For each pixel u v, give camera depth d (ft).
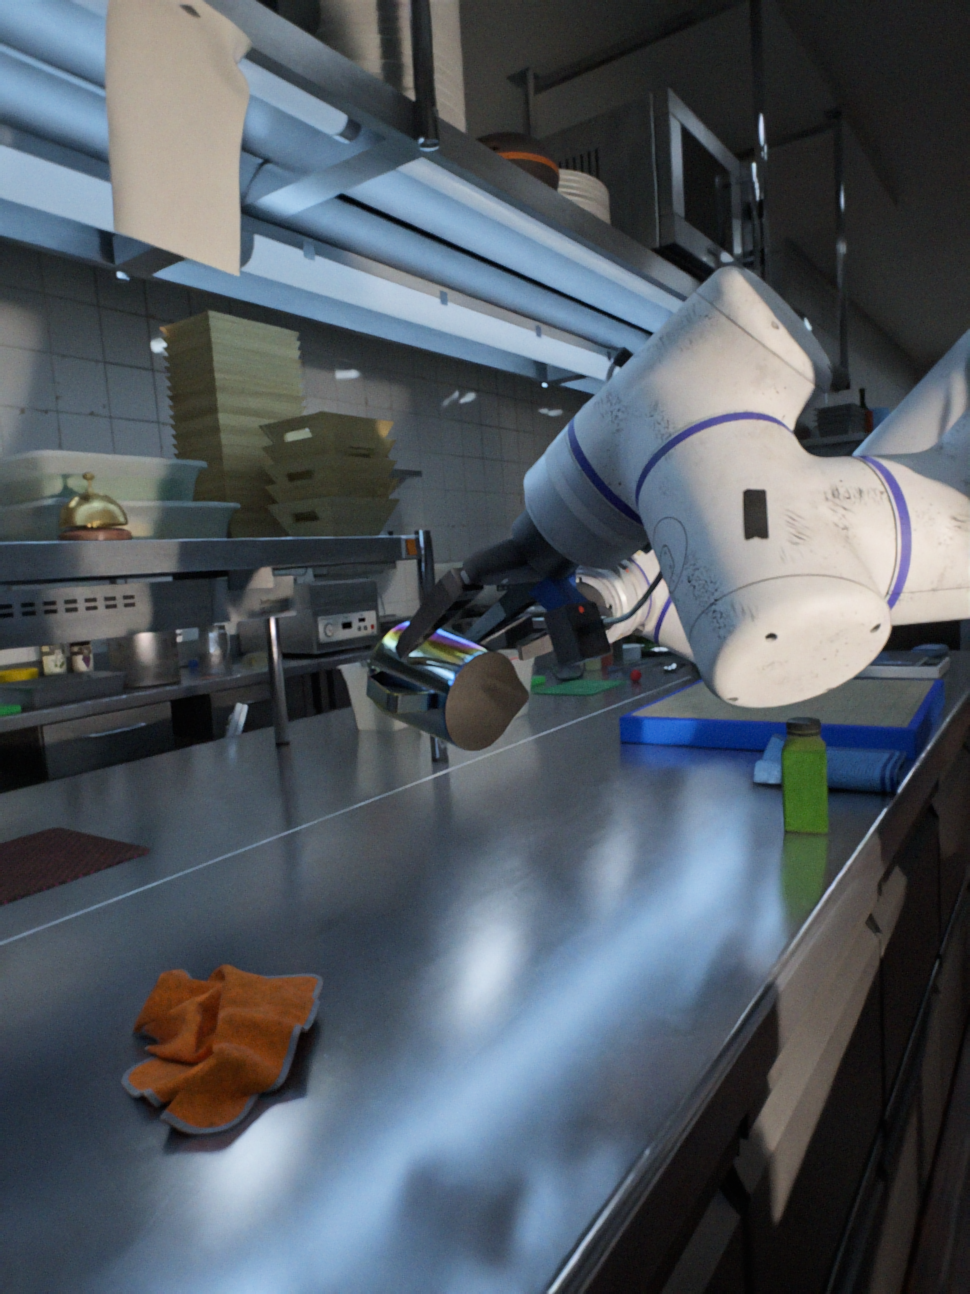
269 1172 1.668
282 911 2.973
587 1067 1.941
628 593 2.948
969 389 2.905
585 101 7.883
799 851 3.213
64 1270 1.460
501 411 17.544
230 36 2.440
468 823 3.844
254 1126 1.811
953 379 2.935
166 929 2.885
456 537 16.291
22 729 8.125
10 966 2.679
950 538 1.480
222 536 4.605
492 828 3.748
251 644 11.830
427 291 4.701
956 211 11.629
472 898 2.973
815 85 7.877
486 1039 2.083
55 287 9.932
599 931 2.642
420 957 2.548
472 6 6.436
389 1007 2.268
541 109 7.970
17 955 2.757
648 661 8.771
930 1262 4.542
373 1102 1.866
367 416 14.262
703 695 5.834
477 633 2.429
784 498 1.438
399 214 4.123
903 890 4.070
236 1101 1.886
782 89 7.907
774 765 4.085
